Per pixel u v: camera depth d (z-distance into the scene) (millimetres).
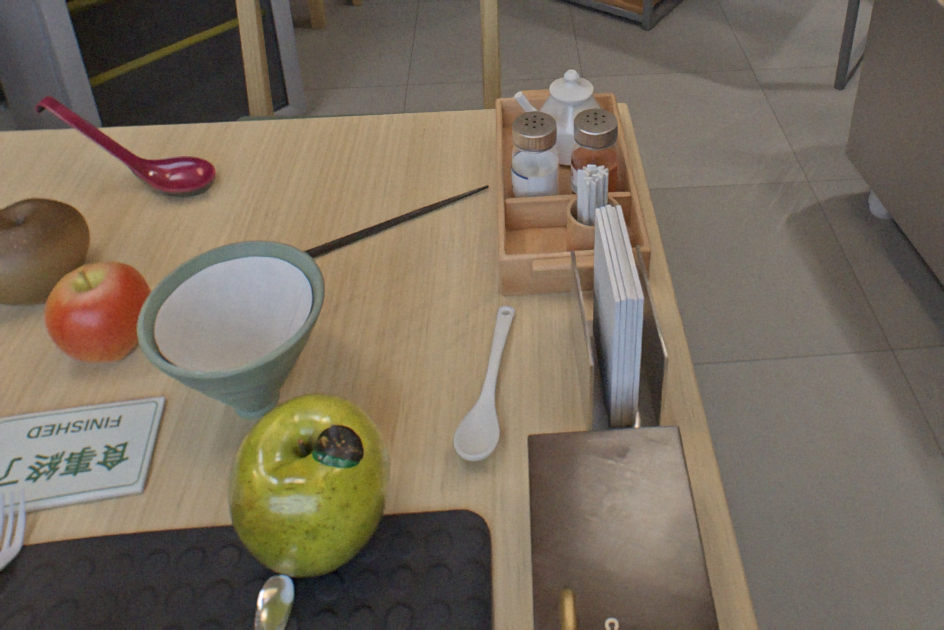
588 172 710
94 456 574
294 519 466
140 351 655
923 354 1534
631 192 755
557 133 815
